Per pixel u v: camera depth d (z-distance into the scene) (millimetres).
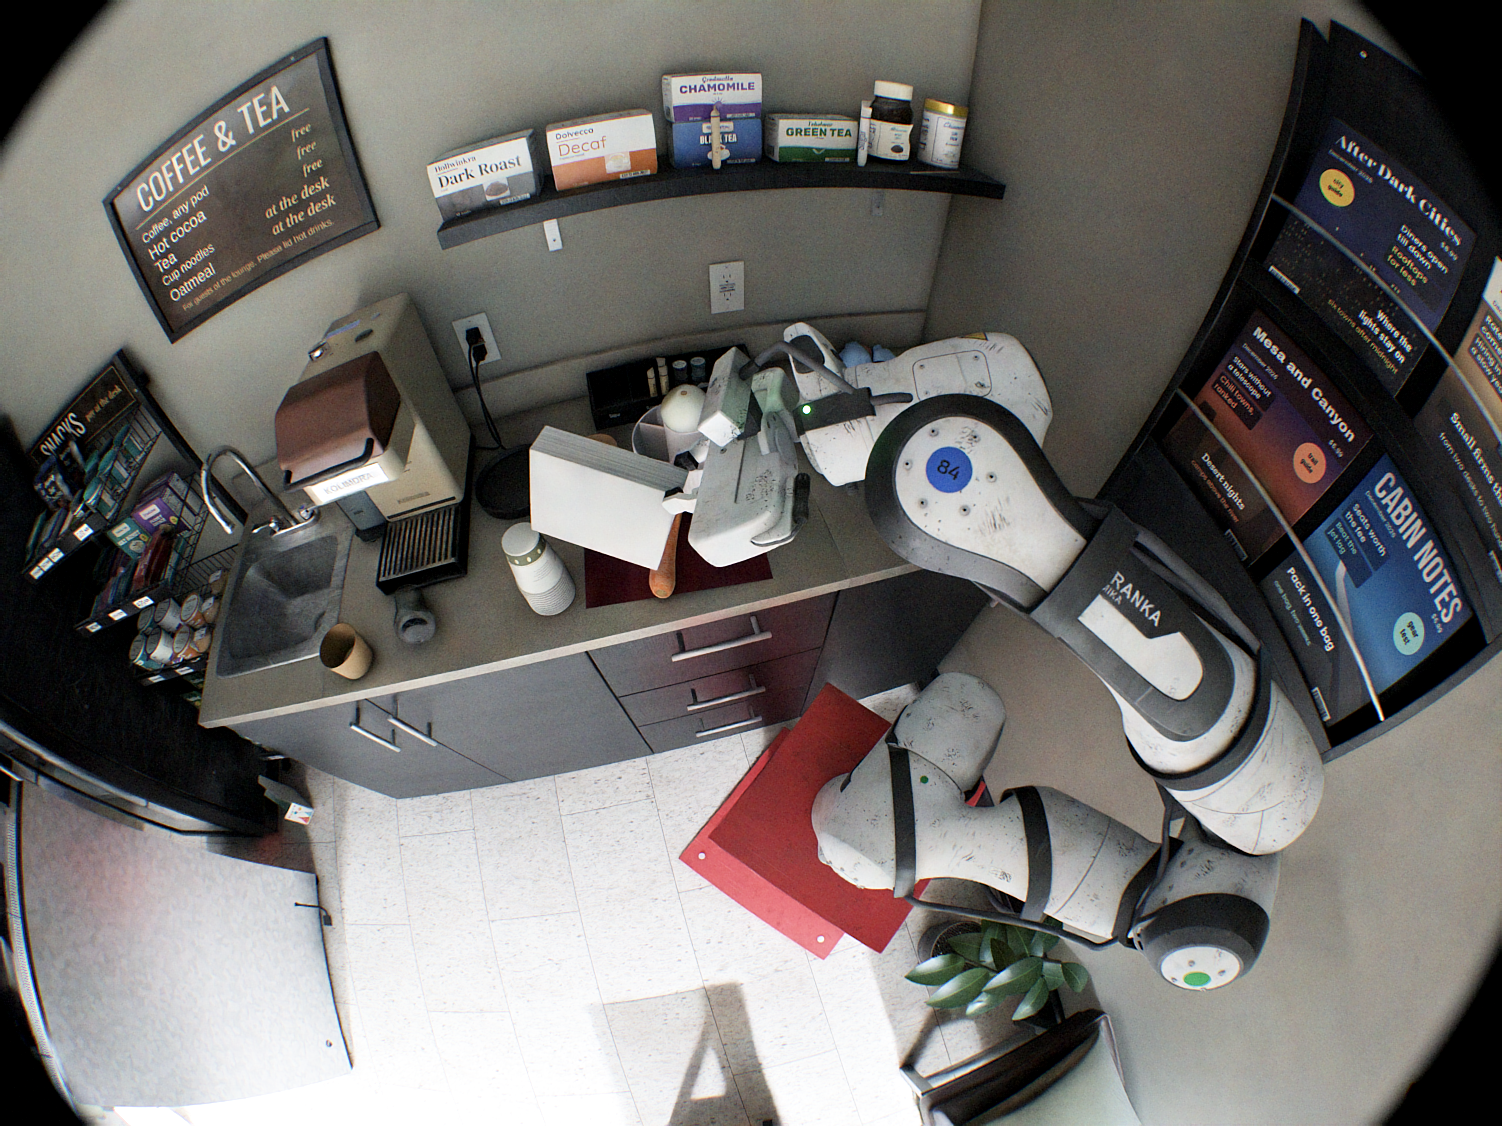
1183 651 203
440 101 499
